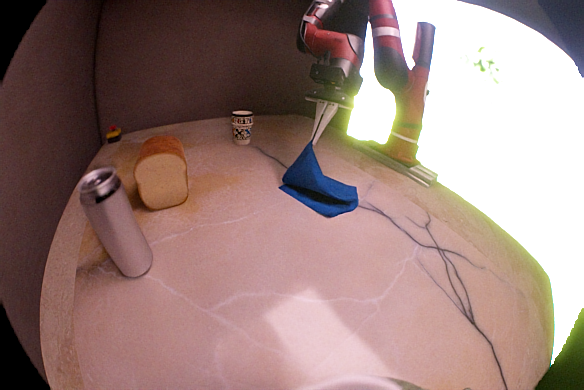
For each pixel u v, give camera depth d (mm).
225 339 175
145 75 797
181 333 166
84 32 267
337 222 390
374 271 290
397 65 444
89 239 224
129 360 106
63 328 72
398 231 385
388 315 220
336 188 505
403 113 631
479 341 142
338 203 445
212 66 1033
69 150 407
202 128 842
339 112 1947
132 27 550
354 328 205
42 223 198
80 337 85
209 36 895
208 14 790
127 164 478
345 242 343
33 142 154
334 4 415
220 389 120
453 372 116
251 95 1320
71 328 84
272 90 1393
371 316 220
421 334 186
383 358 164
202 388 115
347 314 223
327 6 407
